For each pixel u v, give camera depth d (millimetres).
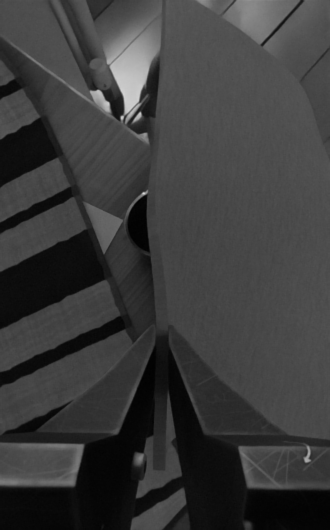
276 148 179
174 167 139
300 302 170
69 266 256
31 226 267
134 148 273
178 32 167
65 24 774
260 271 160
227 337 153
